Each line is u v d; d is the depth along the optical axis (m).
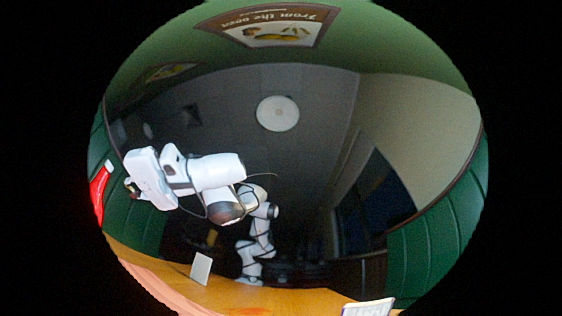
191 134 2.097
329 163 2.459
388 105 0.796
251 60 0.919
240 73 1.296
